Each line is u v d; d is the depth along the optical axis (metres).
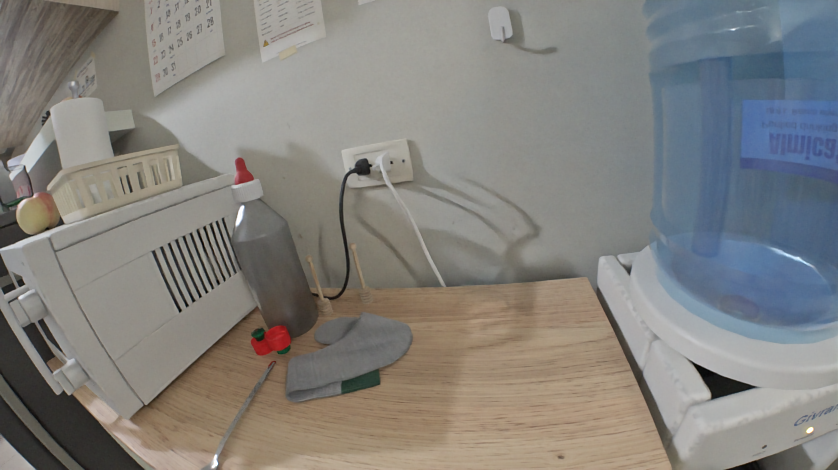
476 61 0.410
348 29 0.423
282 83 0.469
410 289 0.504
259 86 0.478
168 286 0.327
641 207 0.430
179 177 0.374
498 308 0.414
